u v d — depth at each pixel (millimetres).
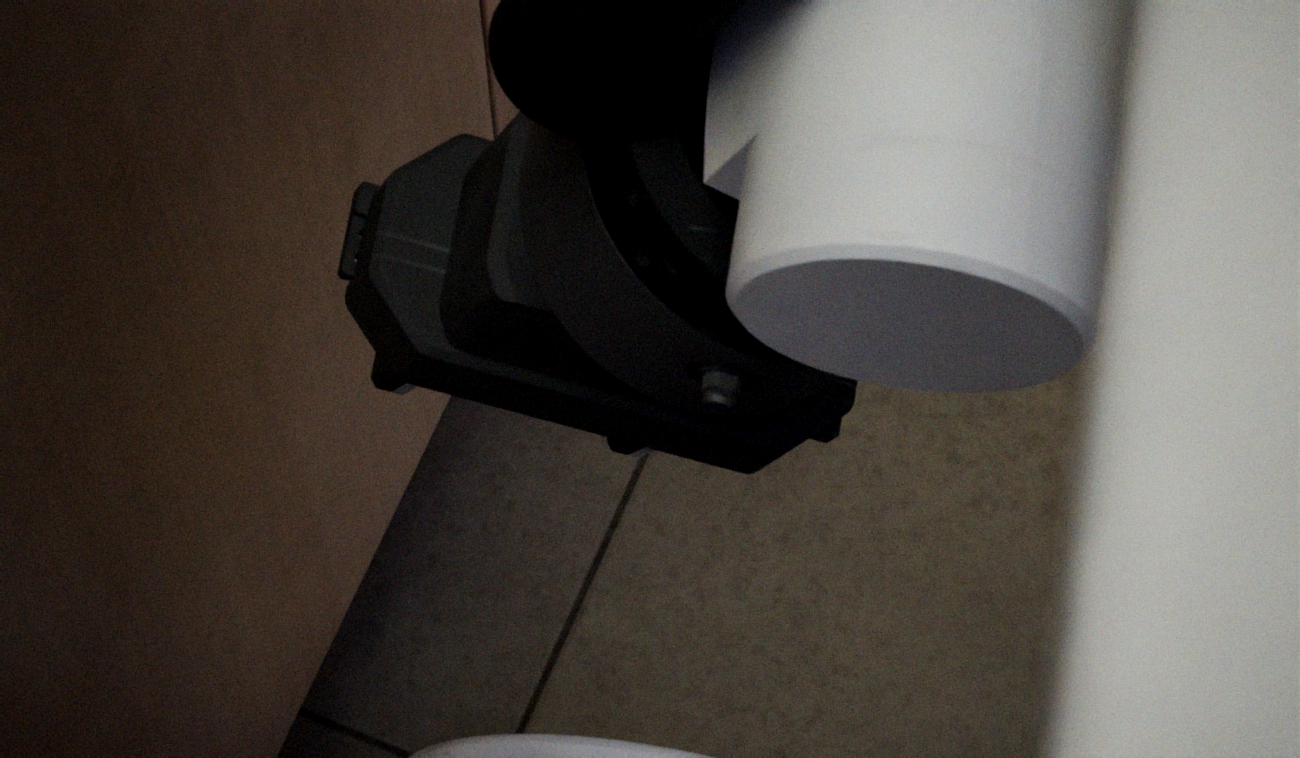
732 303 552
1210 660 75
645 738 1359
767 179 540
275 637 1177
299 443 1110
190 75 862
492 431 1417
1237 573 75
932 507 1402
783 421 732
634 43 563
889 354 561
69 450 879
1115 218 86
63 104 780
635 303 629
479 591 1386
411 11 1046
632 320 635
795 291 540
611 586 1387
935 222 520
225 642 1112
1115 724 77
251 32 898
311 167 1002
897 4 535
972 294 529
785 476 1408
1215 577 76
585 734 1360
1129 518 79
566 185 634
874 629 1379
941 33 532
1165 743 75
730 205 598
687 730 1361
